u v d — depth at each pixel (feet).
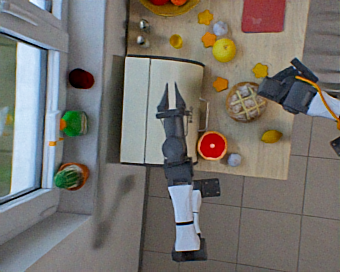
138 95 4.119
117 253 5.449
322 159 6.823
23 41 3.253
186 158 3.300
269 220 7.026
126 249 6.025
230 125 4.601
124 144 4.180
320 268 6.967
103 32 3.940
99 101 3.998
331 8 5.238
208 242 7.214
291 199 6.945
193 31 4.583
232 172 4.639
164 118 3.313
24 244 3.206
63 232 3.533
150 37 4.659
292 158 6.890
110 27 4.139
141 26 4.374
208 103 4.433
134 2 4.656
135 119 4.142
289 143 4.523
